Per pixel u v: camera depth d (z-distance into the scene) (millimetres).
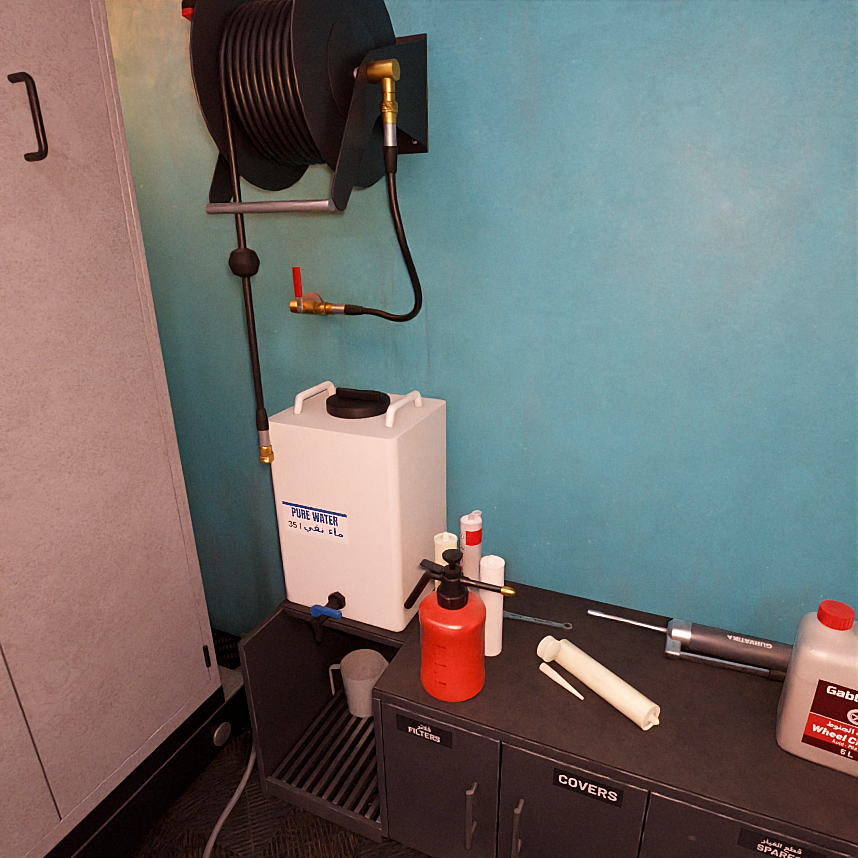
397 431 1206
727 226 1076
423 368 1428
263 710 1406
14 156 900
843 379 1078
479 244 1275
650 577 1363
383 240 1362
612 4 1036
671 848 1003
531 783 1086
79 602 1107
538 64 1115
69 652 1100
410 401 1301
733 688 1154
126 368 1137
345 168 984
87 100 994
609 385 1259
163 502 1264
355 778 1459
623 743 1041
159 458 1239
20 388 957
